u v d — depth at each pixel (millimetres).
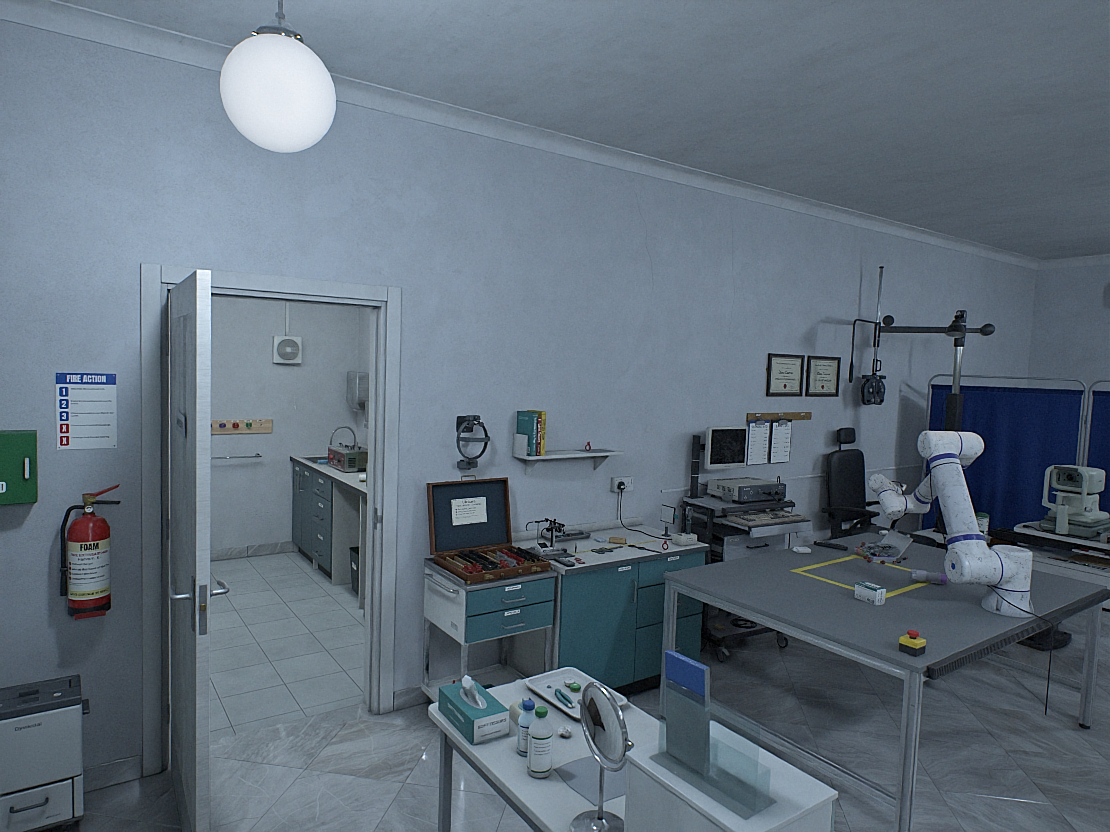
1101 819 2926
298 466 6257
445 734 2106
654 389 4490
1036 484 5815
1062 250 6758
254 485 6259
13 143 2592
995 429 5848
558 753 1894
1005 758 3371
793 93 3181
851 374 5304
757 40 2683
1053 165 4107
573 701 2181
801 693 3978
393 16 2596
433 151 3522
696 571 3652
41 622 2751
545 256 3946
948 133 3631
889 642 2774
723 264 4761
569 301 4063
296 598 5236
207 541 2215
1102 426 5631
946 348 6522
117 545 2877
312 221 3216
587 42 2750
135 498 2900
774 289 5079
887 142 3805
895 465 6177
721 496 4591
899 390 6122
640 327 4384
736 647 4605
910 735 2582
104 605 2734
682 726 1364
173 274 2903
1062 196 4787
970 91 3090
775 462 5195
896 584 3548
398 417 3507
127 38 2752
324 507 5649
